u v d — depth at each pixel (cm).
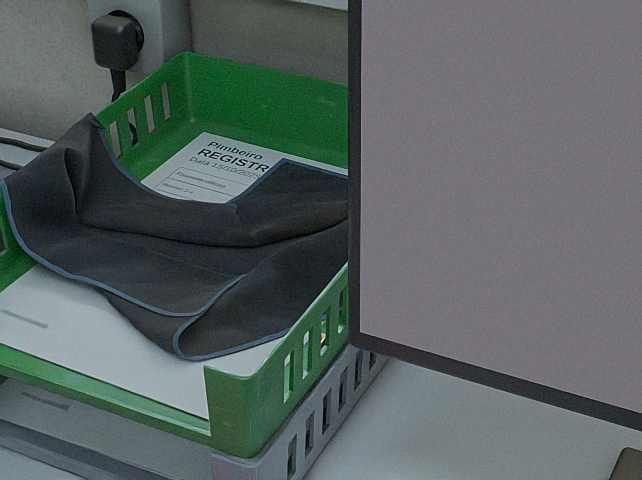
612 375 67.2
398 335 72.5
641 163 60.1
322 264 88.3
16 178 87.7
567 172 62.2
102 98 115.3
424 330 71.5
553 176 62.7
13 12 114.9
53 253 88.7
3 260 88.6
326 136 102.0
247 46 105.1
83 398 77.4
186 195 97.2
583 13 57.6
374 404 87.6
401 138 65.6
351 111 66.3
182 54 104.2
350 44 64.2
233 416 71.8
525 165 63.1
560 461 82.7
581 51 58.6
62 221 91.3
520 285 66.9
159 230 91.7
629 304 64.5
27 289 87.2
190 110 106.8
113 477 80.2
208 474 81.2
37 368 80.3
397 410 87.0
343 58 101.5
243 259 89.7
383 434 85.1
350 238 70.6
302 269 87.2
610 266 63.8
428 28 61.6
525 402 87.6
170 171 100.2
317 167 100.2
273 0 101.7
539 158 62.5
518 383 70.4
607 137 60.3
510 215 65.0
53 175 88.9
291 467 82.0
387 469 82.3
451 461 82.8
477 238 66.6
